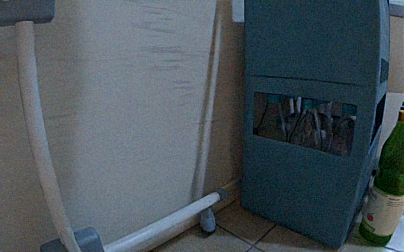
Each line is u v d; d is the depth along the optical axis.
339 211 0.392
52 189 0.241
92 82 0.322
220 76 0.514
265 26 0.436
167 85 0.420
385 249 0.379
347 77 0.345
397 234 0.411
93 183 0.349
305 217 0.452
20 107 0.254
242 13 0.529
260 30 0.446
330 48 0.355
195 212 0.430
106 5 0.310
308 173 0.432
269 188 0.510
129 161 0.392
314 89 0.392
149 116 0.405
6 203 0.250
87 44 0.305
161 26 0.386
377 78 0.310
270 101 0.504
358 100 0.338
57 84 0.286
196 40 0.447
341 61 0.346
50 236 0.303
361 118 0.340
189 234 0.497
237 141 0.604
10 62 0.234
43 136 0.229
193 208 0.430
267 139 0.490
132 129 0.386
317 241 0.445
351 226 0.447
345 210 0.383
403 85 0.585
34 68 0.210
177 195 0.487
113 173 0.373
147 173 0.423
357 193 0.366
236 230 0.507
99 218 0.364
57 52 0.277
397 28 0.546
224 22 0.492
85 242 0.274
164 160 0.446
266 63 0.454
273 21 0.421
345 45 0.335
